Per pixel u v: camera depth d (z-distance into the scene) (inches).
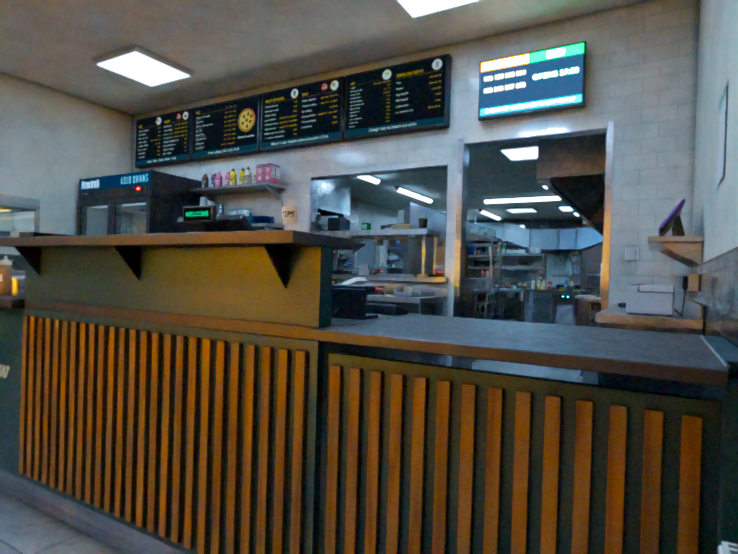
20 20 147.45
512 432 43.50
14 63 179.01
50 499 81.20
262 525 56.25
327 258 54.25
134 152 234.34
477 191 356.30
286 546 55.17
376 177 314.56
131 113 232.58
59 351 78.35
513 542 42.83
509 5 131.49
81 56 171.35
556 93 135.06
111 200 198.92
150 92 204.21
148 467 67.40
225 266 60.35
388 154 165.41
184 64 175.42
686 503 36.51
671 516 37.44
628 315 88.27
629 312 92.33
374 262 448.06
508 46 145.51
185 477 63.64
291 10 137.27
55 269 79.61
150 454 66.35
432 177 311.41
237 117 196.55
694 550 36.23
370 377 50.18
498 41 147.02
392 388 48.91
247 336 58.42
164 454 64.91
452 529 46.21
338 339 49.55
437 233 176.27
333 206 308.74
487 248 333.35
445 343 43.82
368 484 50.19
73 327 75.88
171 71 177.84
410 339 45.56
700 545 36.51
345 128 170.69
